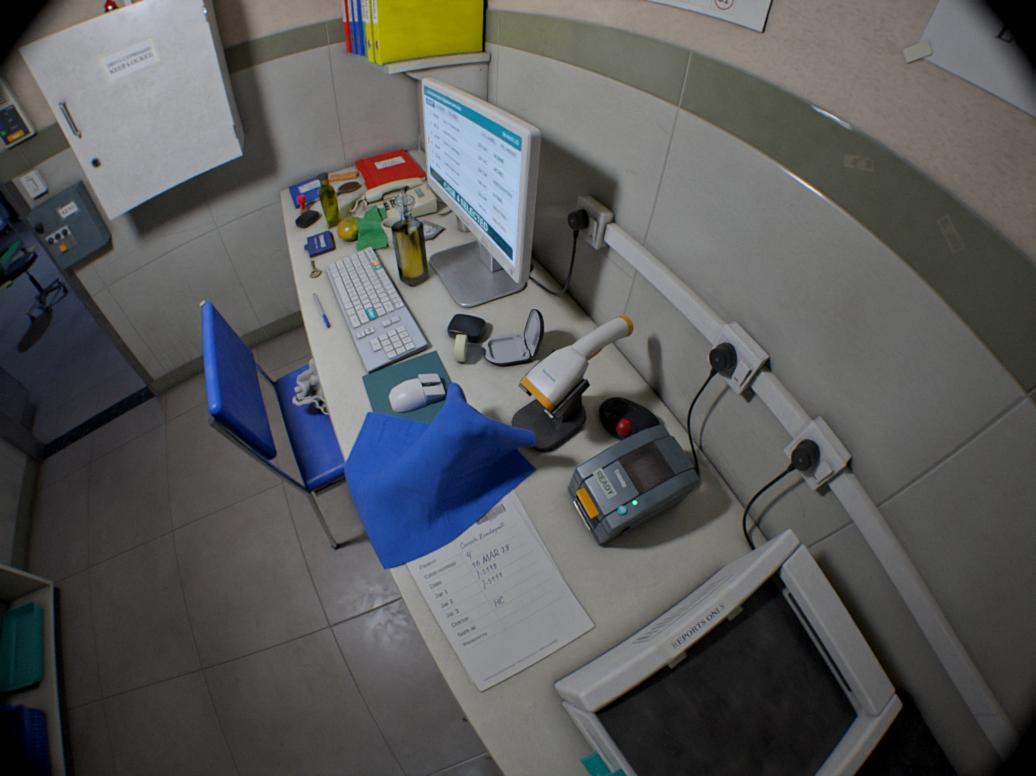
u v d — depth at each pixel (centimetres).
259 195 135.4
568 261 98.9
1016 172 16.8
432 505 67.9
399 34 72.1
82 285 106.0
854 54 24.9
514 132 59.0
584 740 49.4
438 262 108.0
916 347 33.6
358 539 139.3
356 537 139.6
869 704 32.1
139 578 115.3
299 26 92.5
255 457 82.0
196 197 118.6
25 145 60.6
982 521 28.1
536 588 64.2
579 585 64.9
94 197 89.1
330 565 132.6
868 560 47.0
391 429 79.7
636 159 64.4
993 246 21.2
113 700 83.6
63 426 150.1
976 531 29.0
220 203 127.1
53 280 236.0
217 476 147.1
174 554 124.7
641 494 62.5
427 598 62.3
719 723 35.4
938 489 34.1
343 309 97.0
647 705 37.1
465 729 103.7
